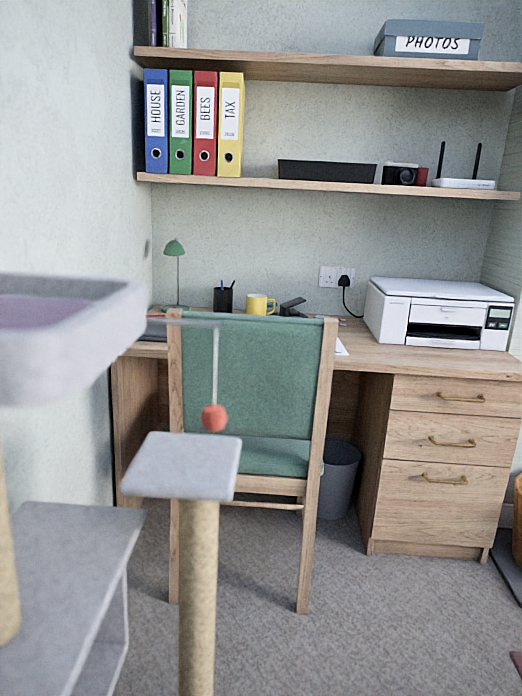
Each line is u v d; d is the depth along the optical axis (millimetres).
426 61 1529
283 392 1276
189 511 865
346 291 2030
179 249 1854
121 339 605
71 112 1190
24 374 442
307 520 1407
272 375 1256
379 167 1880
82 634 685
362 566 1684
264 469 1386
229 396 1295
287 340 1212
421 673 1310
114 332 577
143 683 1244
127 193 1656
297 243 1981
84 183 1294
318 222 1953
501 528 1892
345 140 1858
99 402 1514
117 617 932
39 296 717
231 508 1959
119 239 1604
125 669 1278
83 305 667
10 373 438
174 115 1606
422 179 1807
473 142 1837
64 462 1280
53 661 644
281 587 1575
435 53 1556
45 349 445
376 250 1974
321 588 1579
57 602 735
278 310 2068
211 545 900
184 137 1625
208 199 1948
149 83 1581
